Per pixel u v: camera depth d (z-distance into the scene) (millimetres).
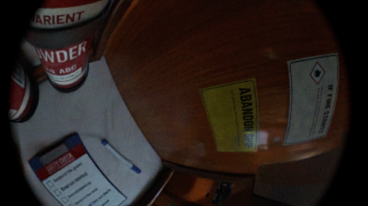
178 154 238
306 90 54
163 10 94
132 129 257
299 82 57
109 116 211
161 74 146
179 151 227
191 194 787
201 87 124
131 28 129
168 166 303
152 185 261
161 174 298
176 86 143
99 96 195
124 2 76
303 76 52
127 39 145
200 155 194
